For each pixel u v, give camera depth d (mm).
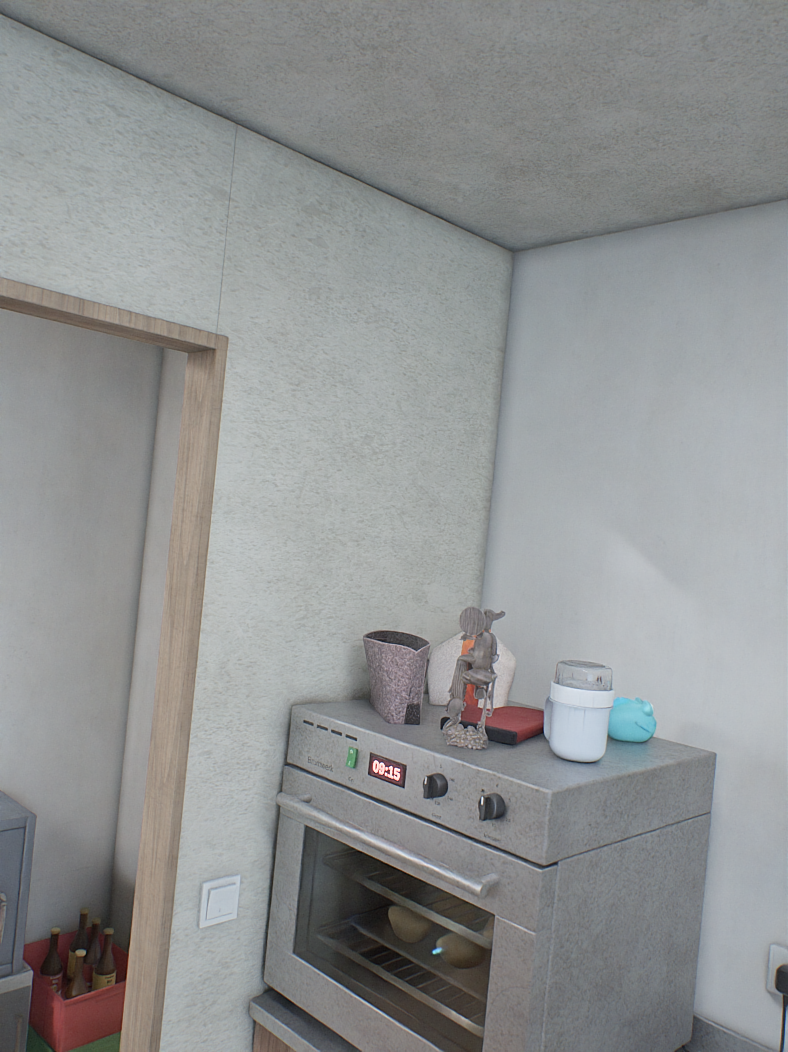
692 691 1753
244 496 1647
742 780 1671
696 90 1332
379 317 1854
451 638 1874
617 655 1875
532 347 2091
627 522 1881
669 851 1549
